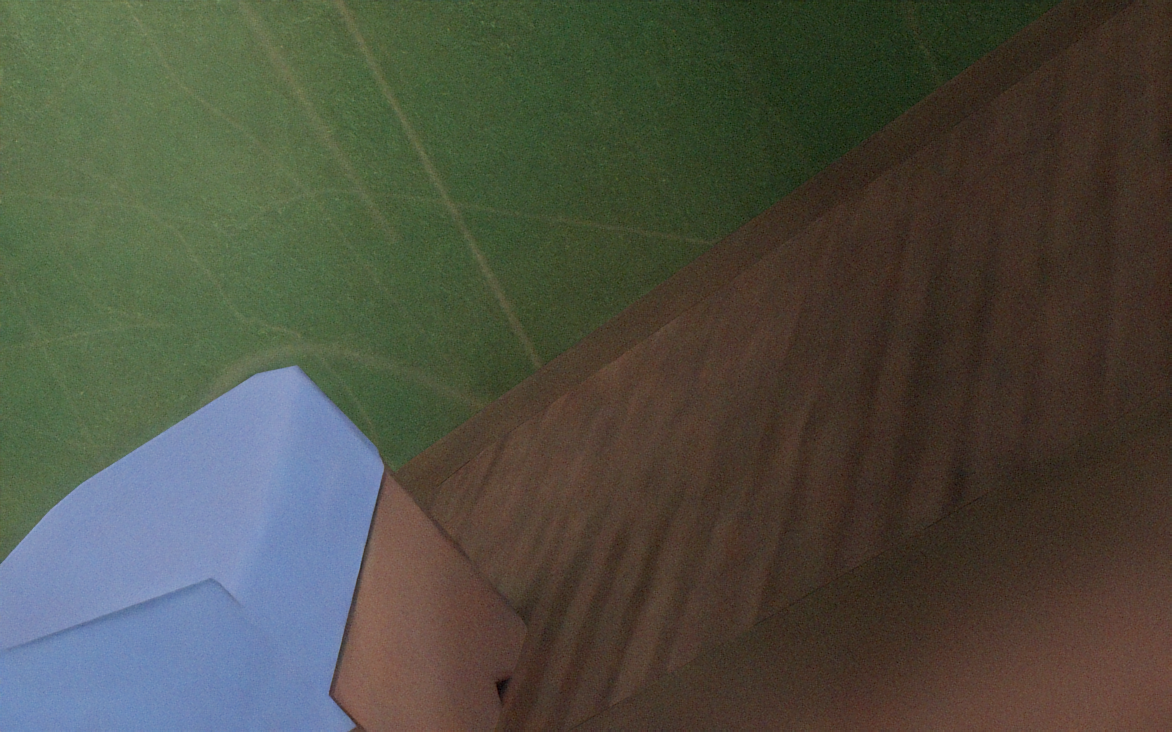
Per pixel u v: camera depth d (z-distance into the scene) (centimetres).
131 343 16.9
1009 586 6.6
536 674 8.7
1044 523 6.6
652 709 7.7
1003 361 7.7
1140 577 6.2
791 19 14.2
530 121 15.1
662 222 15.0
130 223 16.5
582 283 15.4
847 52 14.2
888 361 8.5
